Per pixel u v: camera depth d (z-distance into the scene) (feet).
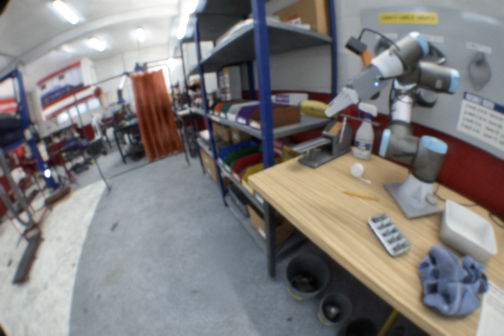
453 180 1.281
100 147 14.933
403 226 1.108
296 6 2.060
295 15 2.180
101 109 18.919
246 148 4.772
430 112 1.353
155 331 2.163
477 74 0.602
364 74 0.863
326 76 2.665
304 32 1.796
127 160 11.297
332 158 2.299
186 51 10.616
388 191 1.543
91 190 7.467
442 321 0.343
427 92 1.013
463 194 1.153
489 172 0.762
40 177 11.202
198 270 3.745
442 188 1.392
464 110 0.920
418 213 1.136
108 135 13.585
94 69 15.170
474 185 0.987
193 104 6.341
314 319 2.498
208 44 6.727
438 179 1.495
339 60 2.299
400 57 0.716
